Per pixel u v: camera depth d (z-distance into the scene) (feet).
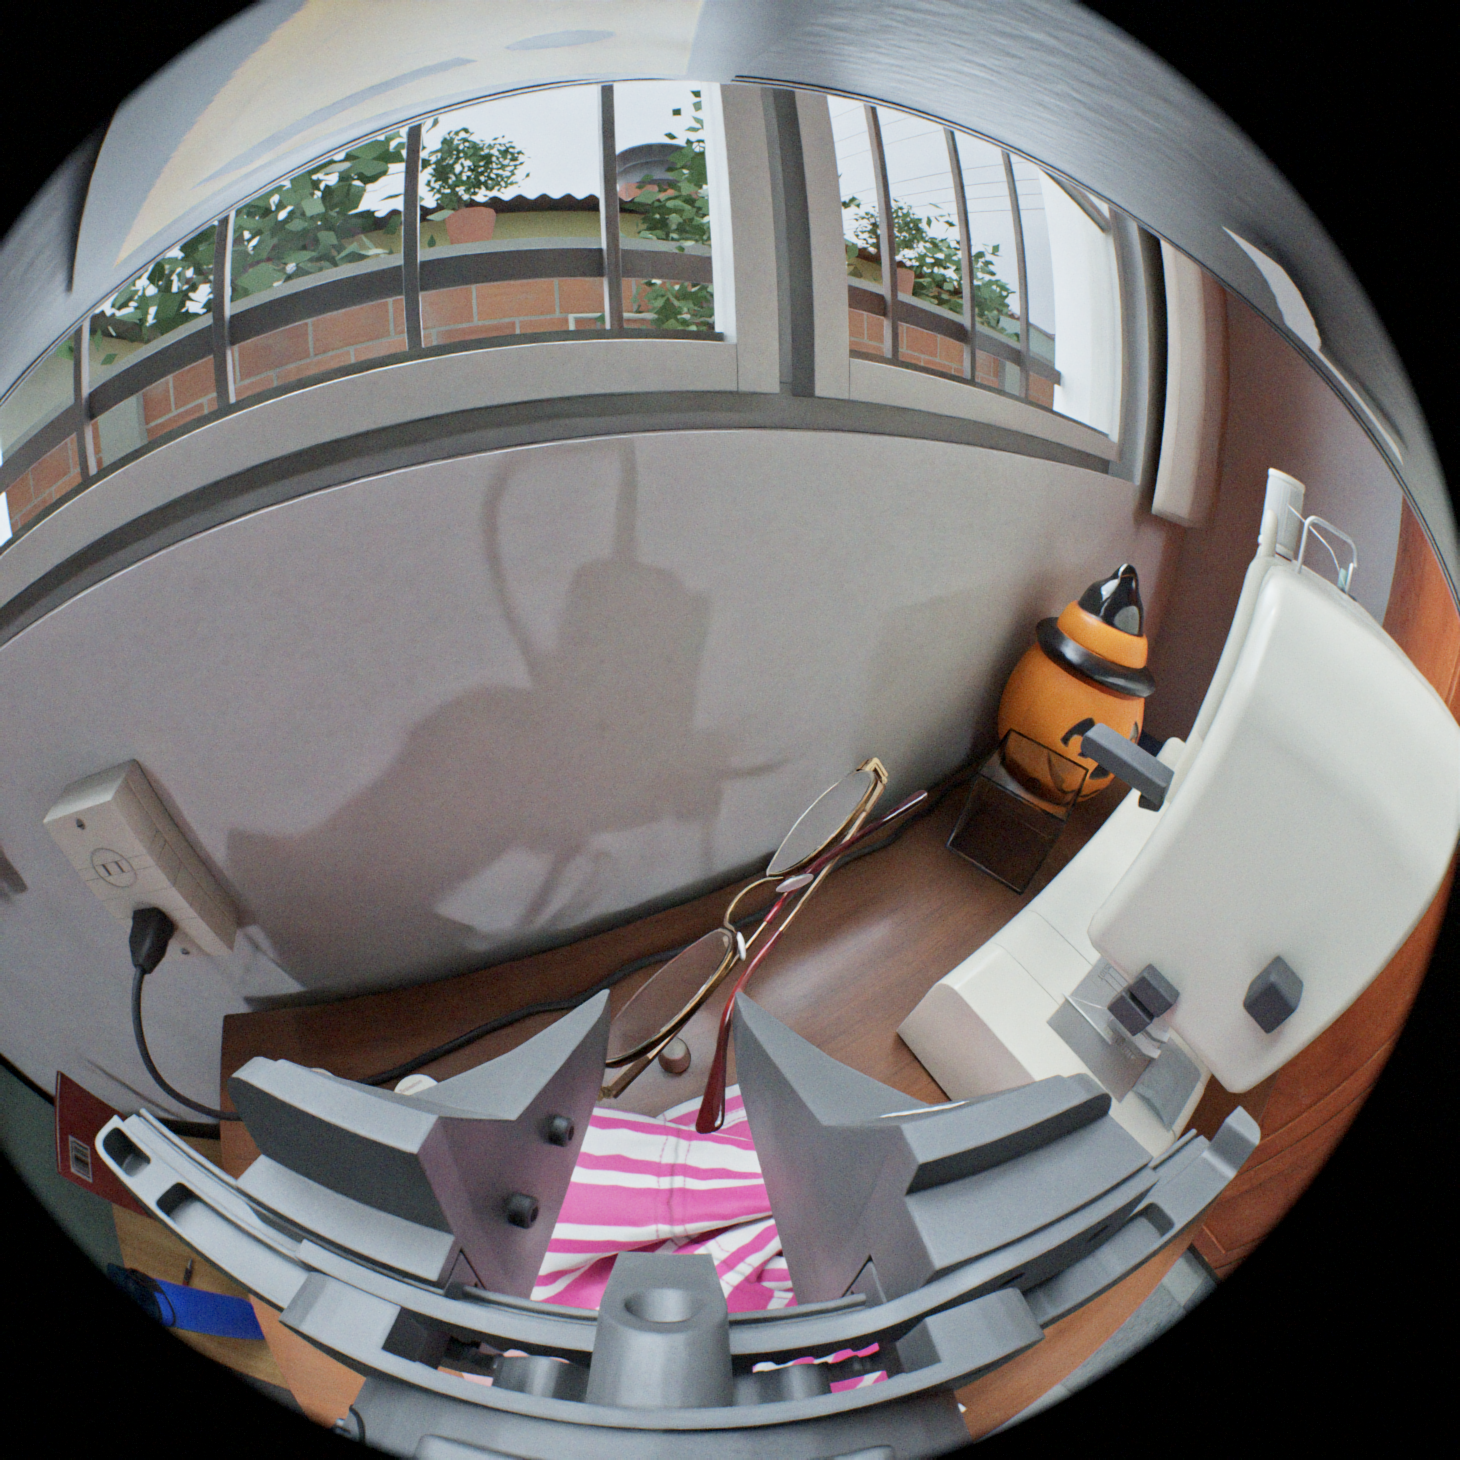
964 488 0.910
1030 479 0.995
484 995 0.848
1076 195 0.662
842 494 0.795
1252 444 1.203
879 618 0.978
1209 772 0.248
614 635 0.754
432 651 0.647
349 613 0.570
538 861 0.914
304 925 0.754
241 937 0.698
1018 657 1.351
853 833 0.472
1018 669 1.202
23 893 0.352
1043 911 0.652
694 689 0.867
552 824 0.883
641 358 0.639
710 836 1.084
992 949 0.621
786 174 0.561
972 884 1.004
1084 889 0.665
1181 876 0.273
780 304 0.729
